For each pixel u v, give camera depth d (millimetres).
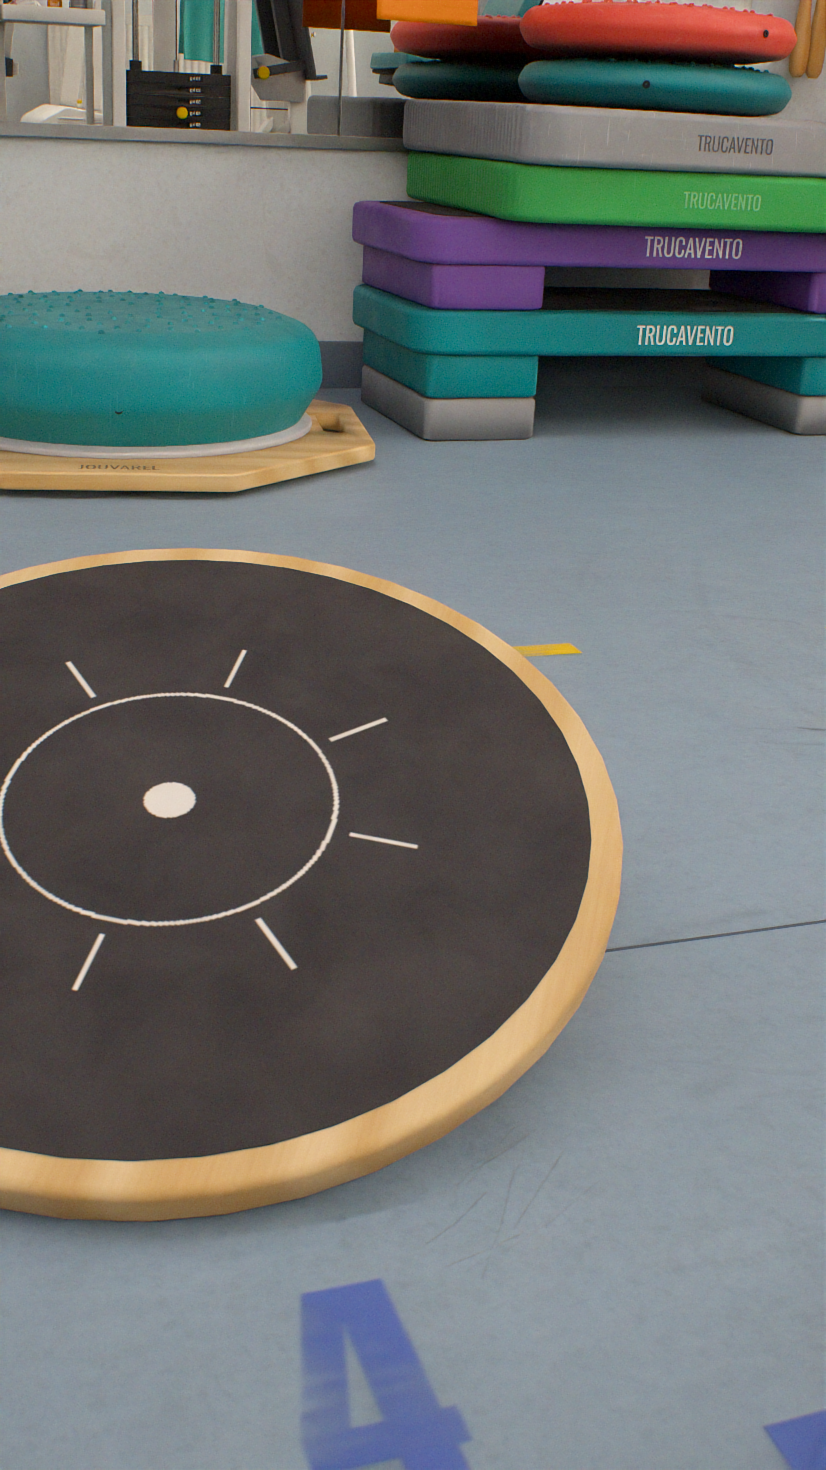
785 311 1937
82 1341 489
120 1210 532
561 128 1641
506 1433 463
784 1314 516
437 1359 490
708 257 1841
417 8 1824
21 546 1328
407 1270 527
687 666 1125
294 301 2079
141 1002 589
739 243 1849
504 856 657
